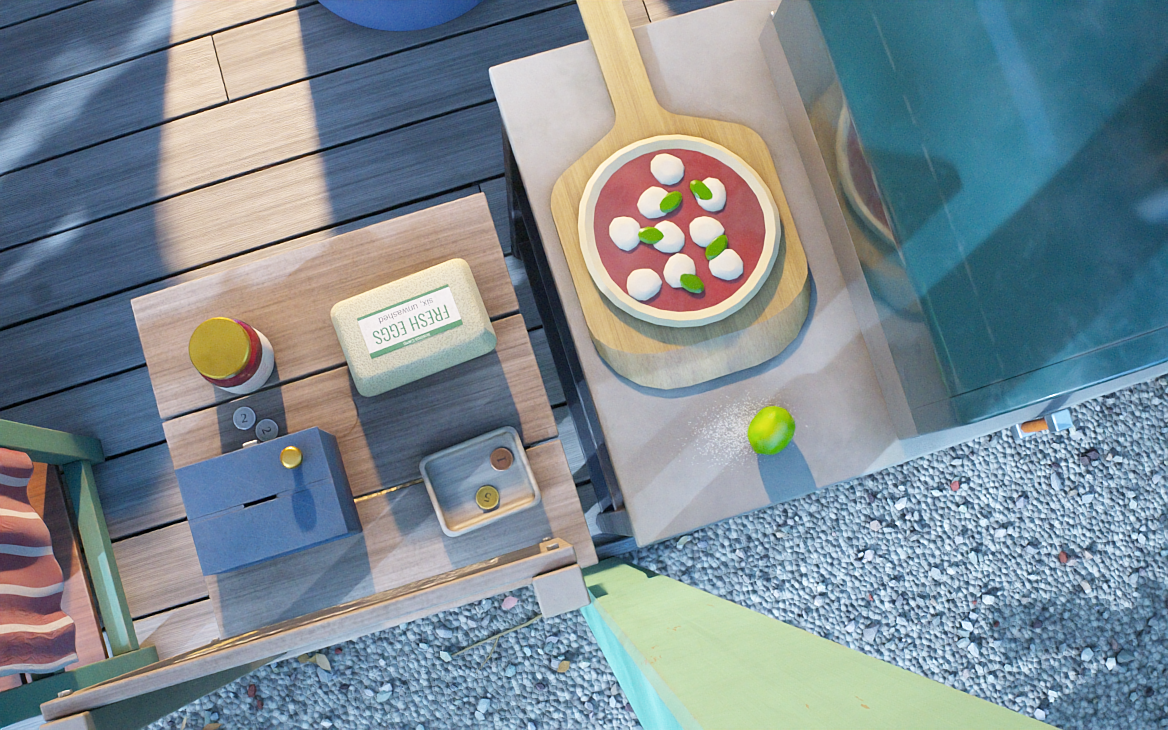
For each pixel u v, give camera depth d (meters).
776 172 1.350
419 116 2.175
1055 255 1.011
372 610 0.695
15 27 2.178
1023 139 1.020
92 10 2.186
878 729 0.365
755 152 1.337
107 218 2.135
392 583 1.237
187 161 2.151
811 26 1.152
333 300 1.275
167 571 2.052
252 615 1.228
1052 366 1.015
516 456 1.251
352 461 1.253
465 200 1.294
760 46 1.370
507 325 1.277
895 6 1.071
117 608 1.932
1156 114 1.015
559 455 1.260
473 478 1.248
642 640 0.778
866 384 1.320
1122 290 0.994
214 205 2.142
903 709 0.379
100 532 1.950
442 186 2.158
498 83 1.354
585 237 1.306
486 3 2.208
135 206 2.139
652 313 1.297
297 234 2.140
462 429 1.260
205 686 0.917
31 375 2.091
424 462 1.233
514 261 2.144
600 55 1.348
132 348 2.103
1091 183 1.006
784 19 1.224
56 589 1.517
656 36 1.367
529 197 1.340
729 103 1.359
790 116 1.307
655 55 1.364
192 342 1.159
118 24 2.184
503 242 2.147
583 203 1.313
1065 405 1.323
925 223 1.080
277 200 2.146
